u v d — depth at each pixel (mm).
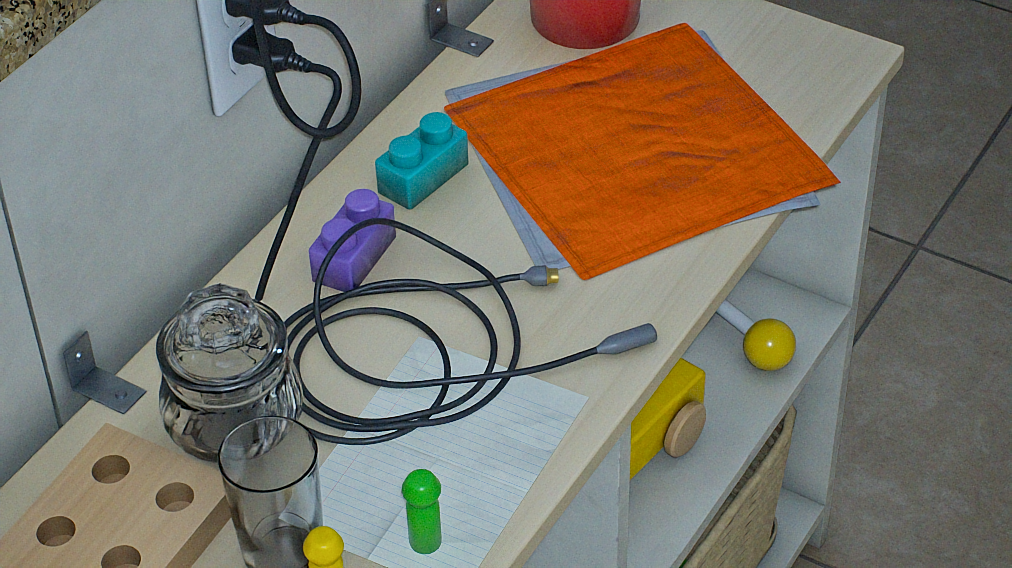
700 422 1658
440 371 1367
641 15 1639
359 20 1523
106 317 1375
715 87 1569
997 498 2052
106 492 1268
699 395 1660
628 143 1525
